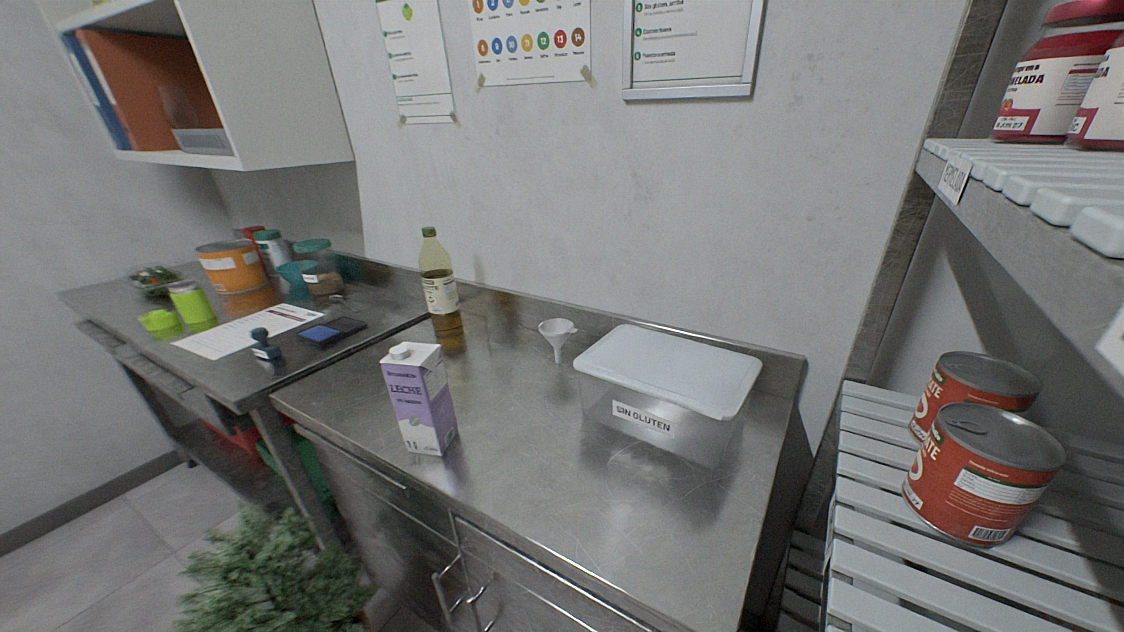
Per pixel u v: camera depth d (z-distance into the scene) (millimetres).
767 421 802
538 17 812
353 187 1333
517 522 610
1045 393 665
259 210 1710
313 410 853
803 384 860
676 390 678
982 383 506
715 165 767
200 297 1224
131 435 1760
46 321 1493
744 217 780
